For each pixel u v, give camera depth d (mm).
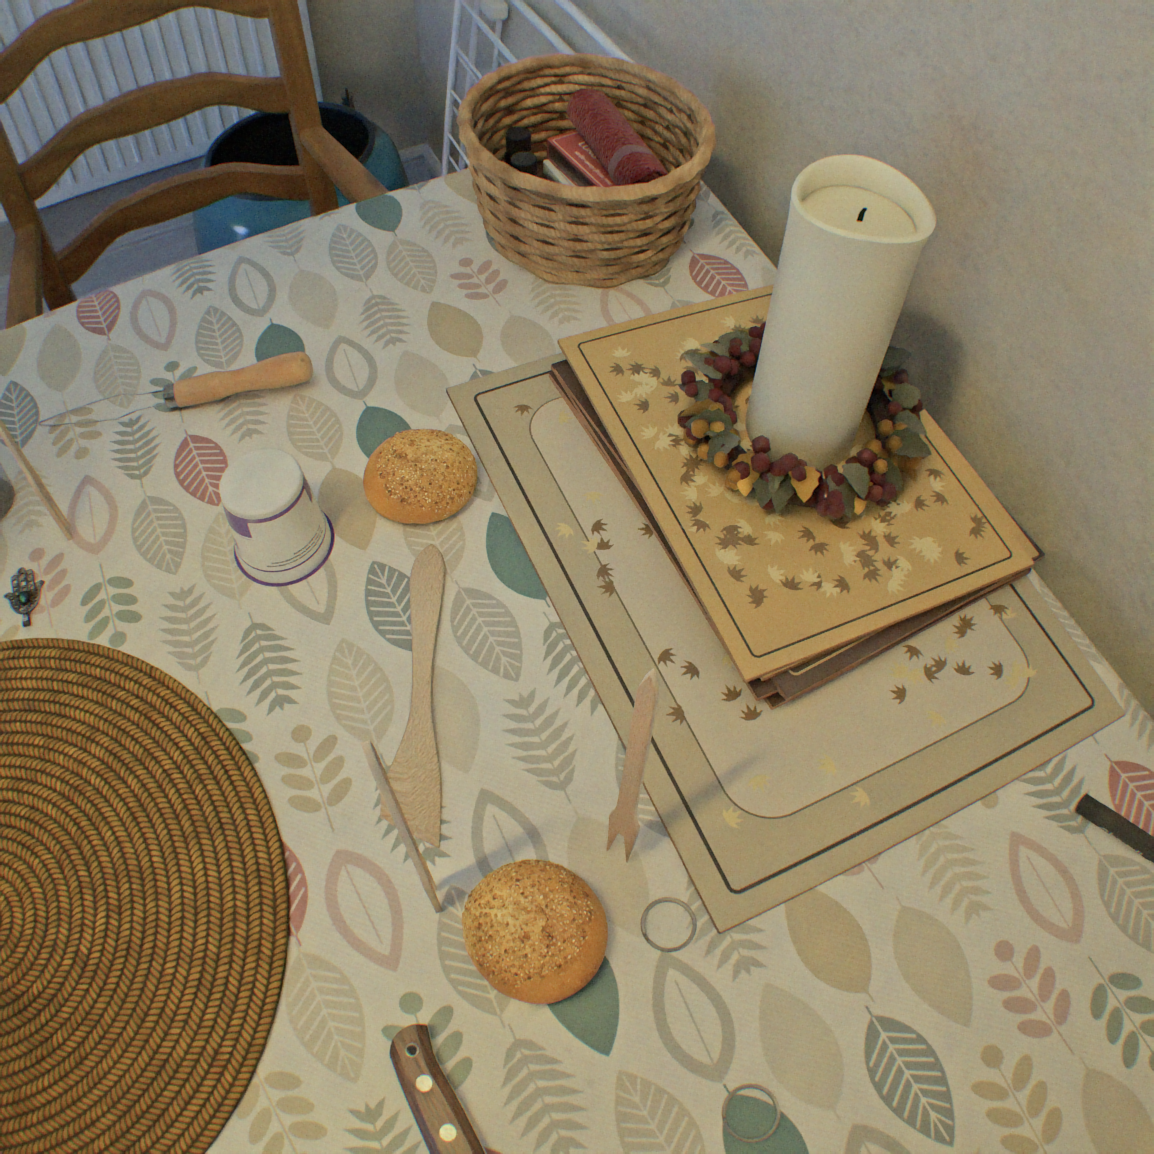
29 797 527
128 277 1924
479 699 575
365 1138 440
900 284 501
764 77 806
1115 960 485
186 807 529
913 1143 436
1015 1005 474
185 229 1899
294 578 617
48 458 675
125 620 601
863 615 569
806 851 521
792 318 534
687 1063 463
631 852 508
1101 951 488
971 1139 436
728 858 519
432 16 1651
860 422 653
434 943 496
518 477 660
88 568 622
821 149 773
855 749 554
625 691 574
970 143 611
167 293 769
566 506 647
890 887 513
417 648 587
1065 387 614
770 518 607
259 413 698
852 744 556
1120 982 477
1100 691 574
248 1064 452
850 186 519
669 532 600
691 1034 471
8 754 543
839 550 594
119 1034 458
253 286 773
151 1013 464
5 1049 448
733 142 897
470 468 641
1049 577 696
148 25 1475
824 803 536
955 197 647
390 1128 443
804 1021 474
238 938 489
